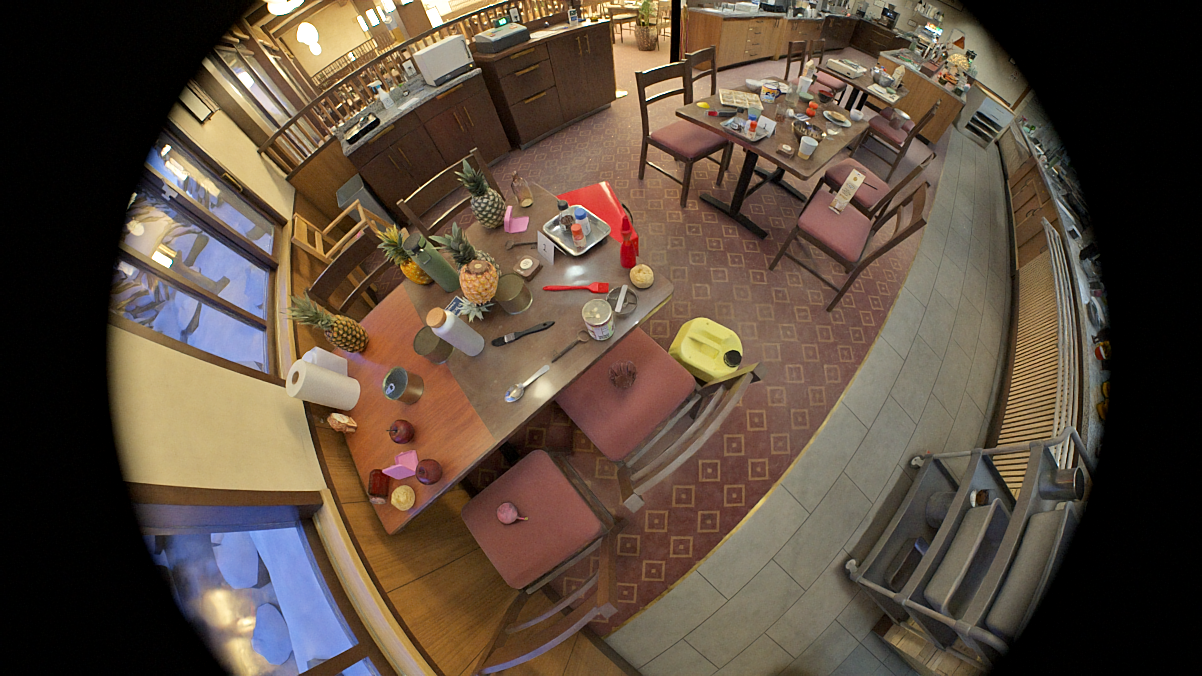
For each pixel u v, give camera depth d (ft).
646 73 4.184
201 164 1.682
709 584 3.618
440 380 2.668
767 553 3.674
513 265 3.068
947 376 4.131
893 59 5.544
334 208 5.905
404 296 3.119
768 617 3.263
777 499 3.960
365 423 2.586
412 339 2.880
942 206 5.794
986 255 5.006
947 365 4.208
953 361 4.208
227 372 1.470
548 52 5.454
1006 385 3.423
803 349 4.766
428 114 5.070
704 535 3.915
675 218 6.082
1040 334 2.831
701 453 4.370
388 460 2.422
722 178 6.188
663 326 5.192
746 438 4.366
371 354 2.884
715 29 7.335
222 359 1.461
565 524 2.894
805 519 3.772
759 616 3.295
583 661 2.695
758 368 2.013
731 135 3.667
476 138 6.428
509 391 2.484
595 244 3.050
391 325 2.989
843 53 11.797
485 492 3.107
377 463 2.418
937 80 5.013
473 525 2.961
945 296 4.749
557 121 7.455
